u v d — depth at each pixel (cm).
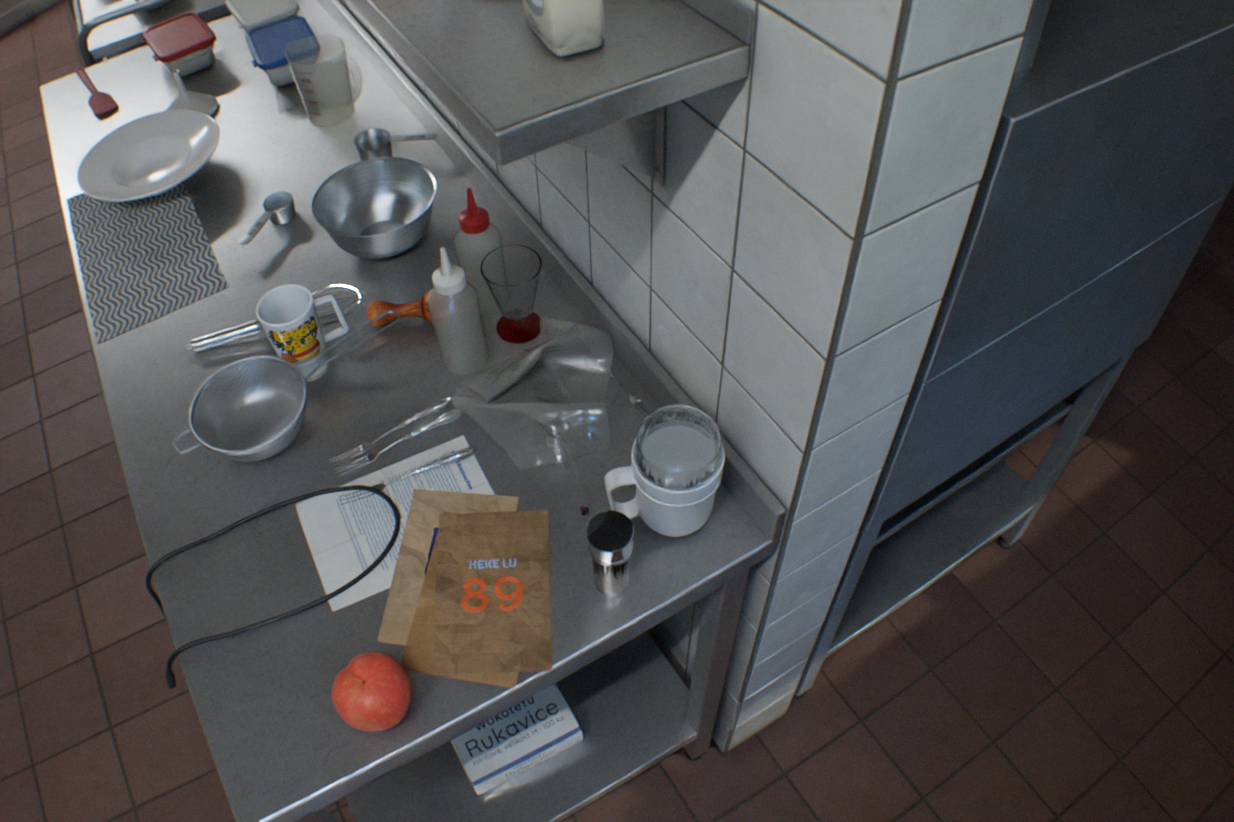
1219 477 211.6
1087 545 201.7
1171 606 189.5
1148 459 216.6
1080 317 118.5
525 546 108.6
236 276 142.7
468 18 78.1
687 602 106.5
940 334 95.4
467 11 79.1
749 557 107.6
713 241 94.0
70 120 178.4
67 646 192.2
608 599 104.0
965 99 68.3
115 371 129.9
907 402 105.7
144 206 156.3
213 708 95.7
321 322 133.6
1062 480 214.0
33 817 165.6
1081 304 115.3
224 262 145.1
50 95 186.4
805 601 132.8
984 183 80.7
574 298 133.7
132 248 148.6
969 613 192.3
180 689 185.8
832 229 75.1
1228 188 122.2
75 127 176.3
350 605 104.2
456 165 159.2
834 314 80.1
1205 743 167.7
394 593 105.0
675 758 174.8
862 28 61.5
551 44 72.4
